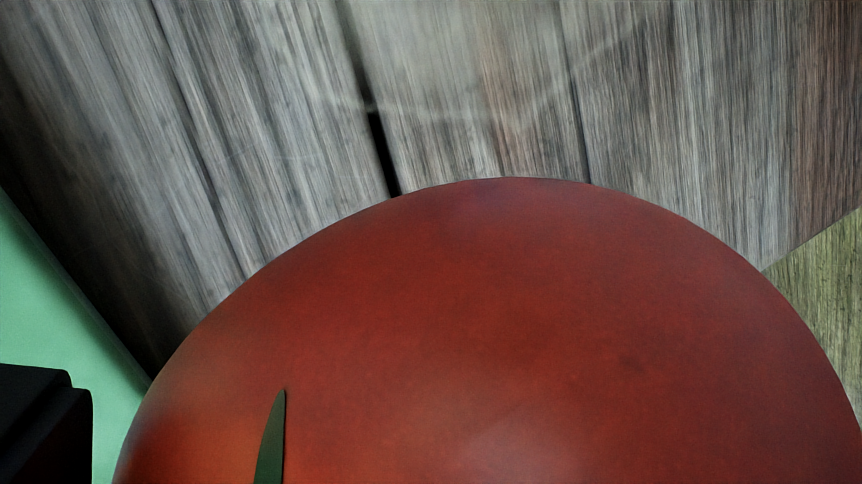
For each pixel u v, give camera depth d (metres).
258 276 0.098
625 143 0.250
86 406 0.100
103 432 0.193
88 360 0.185
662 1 0.236
